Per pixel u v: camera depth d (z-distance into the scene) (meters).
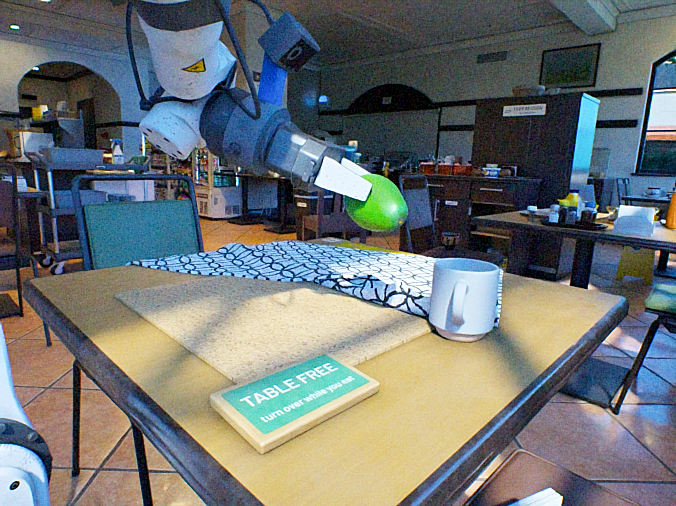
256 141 0.482
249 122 0.483
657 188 3.888
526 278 0.846
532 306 0.673
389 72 9.004
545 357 0.491
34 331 2.241
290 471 0.296
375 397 0.394
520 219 1.843
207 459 0.305
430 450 0.323
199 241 1.346
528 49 7.041
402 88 8.785
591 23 5.905
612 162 6.409
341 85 9.975
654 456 1.428
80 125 3.676
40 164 3.139
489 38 7.419
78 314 0.568
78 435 1.187
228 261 0.877
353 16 6.689
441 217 3.776
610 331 0.640
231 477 0.288
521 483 0.637
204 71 0.422
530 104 3.620
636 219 1.503
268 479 0.287
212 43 0.383
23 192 2.252
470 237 3.657
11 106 8.502
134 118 10.225
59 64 10.552
